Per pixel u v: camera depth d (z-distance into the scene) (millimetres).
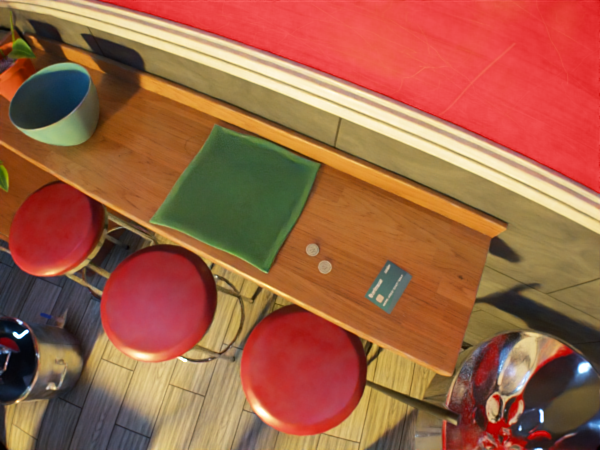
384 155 587
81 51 726
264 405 760
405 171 599
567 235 528
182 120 708
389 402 1424
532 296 778
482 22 315
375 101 471
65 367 1242
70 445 1287
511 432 775
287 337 822
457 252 608
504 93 373
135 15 531
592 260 546
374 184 654
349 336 830
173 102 727
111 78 755
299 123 621
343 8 378
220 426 1364
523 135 410
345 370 796
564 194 427
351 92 477
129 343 802
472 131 448
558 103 346
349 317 556
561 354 768
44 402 1350
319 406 762
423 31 357
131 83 749
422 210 640
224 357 1296
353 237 614
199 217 615
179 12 499
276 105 605
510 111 390
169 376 1436
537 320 885
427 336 547
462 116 435
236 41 503
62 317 1457
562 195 431
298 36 445
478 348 734
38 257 877
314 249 600
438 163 539
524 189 468
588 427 690
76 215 932
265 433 1360
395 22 364
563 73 314
